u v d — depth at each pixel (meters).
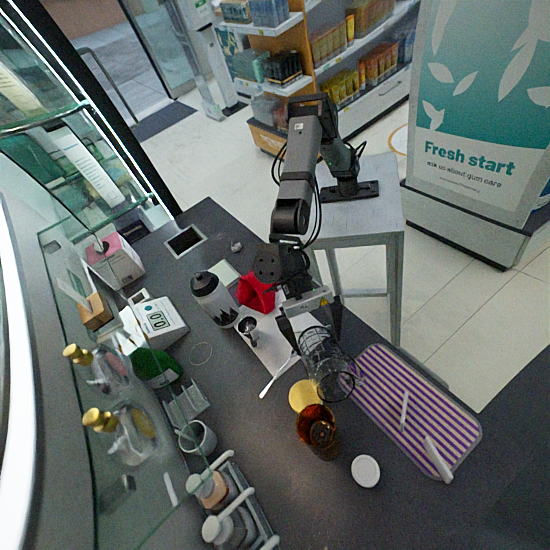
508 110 1.262
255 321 0.739
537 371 1.421
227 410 0.697
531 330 1.529
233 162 3.333
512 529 1.179
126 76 6.756
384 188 1.009
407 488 0.534
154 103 5.277
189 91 5.199
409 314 1.737
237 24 2.417
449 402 0.593
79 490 0.375
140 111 5.197
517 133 1.282
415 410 0.599
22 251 0.683
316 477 0.576
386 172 1.057
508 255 1.635
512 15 1.157
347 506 0.539
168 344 0.844
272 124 2.807
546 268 1.705
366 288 1.915
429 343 1.610
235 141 3.627
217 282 0.731
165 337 0.825
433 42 1.329
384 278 1.927
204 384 0.752
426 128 1.559
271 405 0.679
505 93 1.243
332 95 2.652
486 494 0.512
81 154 1.031
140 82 6.260
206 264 1.019
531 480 1.231
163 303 0.904
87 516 0.367
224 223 1.132
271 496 0.576
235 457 0.633
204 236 1.111
